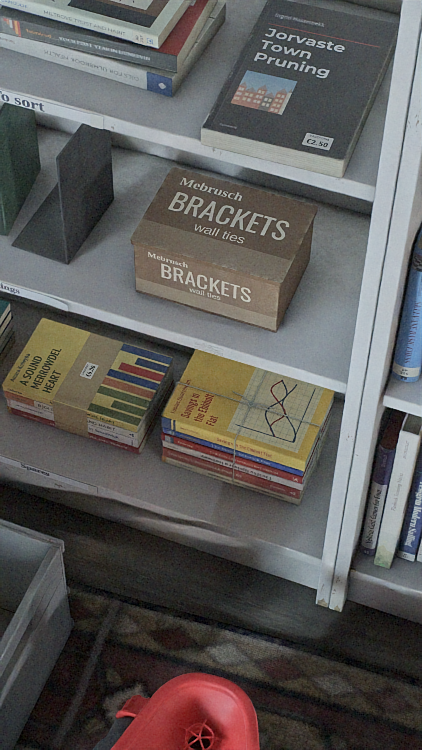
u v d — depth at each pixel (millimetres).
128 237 1637
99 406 1853
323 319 1561
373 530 1740
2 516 1938
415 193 1258
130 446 1872
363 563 1783
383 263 1338
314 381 1519
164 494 1845
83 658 1799
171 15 1333
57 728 1738
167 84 1341
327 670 1794
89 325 2029
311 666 1797
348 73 1346
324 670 1794
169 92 1348
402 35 1130
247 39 1378
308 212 1545
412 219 1296
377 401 1490
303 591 1870
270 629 1833
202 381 1835
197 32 1368
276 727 1743
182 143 1324
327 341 1540
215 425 1790
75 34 1341
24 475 1924
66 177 1517
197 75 1374
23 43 1380
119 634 1822
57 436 1902
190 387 1828
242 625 1837
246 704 1333
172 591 1867
